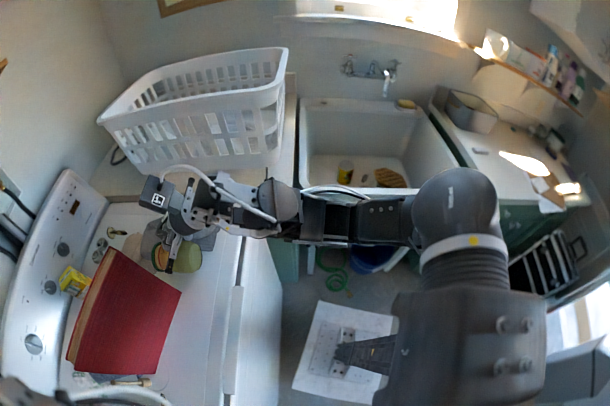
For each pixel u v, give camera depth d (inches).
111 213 22.37
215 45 29.60
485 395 2.63
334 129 41.97
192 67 26.80
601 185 20.21
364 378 24.68
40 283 11.74
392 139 42.77
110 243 18.82
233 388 11.89
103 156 29.88
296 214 12.32
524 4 12.42
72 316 13.52
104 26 21.15
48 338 10.36
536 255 31.54
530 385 2.23
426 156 35.05
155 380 11.53
